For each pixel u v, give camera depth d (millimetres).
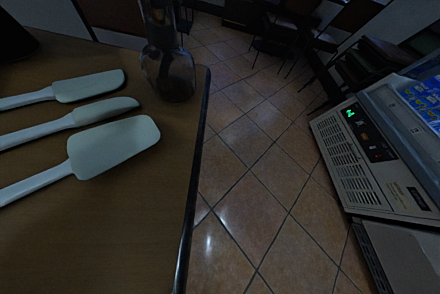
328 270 704
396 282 599
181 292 95
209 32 1846
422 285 532
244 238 698
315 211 854
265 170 929
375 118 739
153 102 172
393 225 635
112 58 197
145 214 111
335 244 778
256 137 1064
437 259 507
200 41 1664
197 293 562
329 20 1776
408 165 602
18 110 132
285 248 714
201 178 809
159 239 105
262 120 1178
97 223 102
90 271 89
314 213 846
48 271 85
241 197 802
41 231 94
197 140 157
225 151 940
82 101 151
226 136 1007
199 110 181
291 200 858
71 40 199
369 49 892
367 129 774
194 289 566
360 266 747
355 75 996
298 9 1107
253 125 1124
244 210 768
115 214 107
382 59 818
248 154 967
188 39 1627
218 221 713
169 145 147
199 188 777
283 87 1529
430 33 857
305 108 1407
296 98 1471
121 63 196
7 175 105
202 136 167
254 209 782
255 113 1205
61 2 513
